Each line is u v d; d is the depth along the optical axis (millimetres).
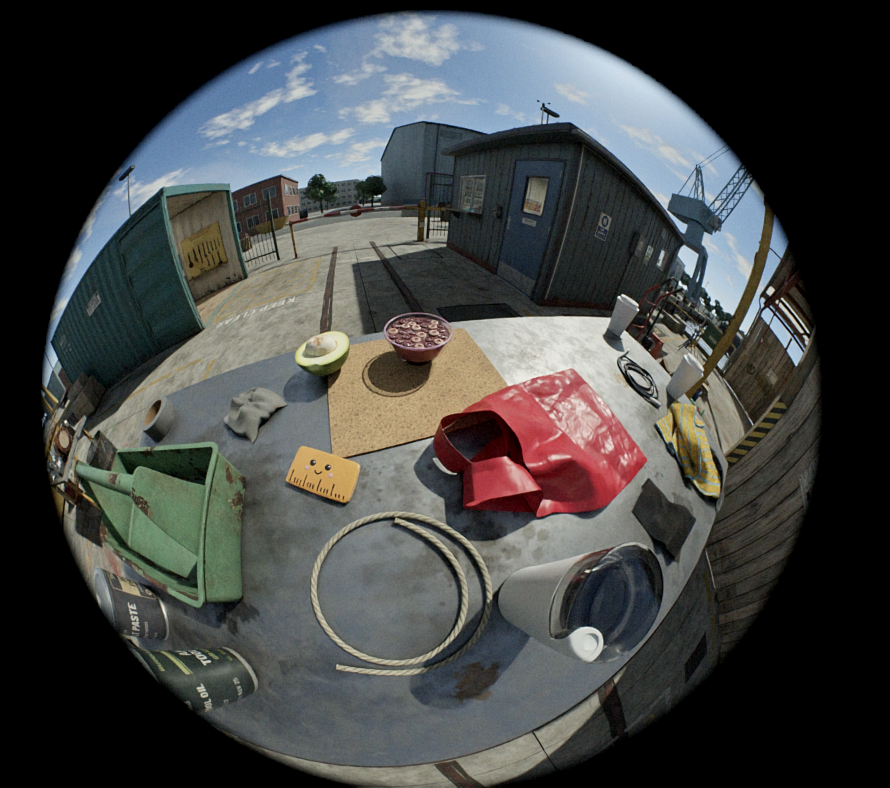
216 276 3130
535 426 308
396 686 110
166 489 99
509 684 108
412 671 124
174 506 103
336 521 245
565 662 116
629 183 1274
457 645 154
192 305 1819
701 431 316
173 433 276
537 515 260
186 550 151
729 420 1662
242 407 300
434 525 249
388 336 393
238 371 406
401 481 289
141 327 1359
